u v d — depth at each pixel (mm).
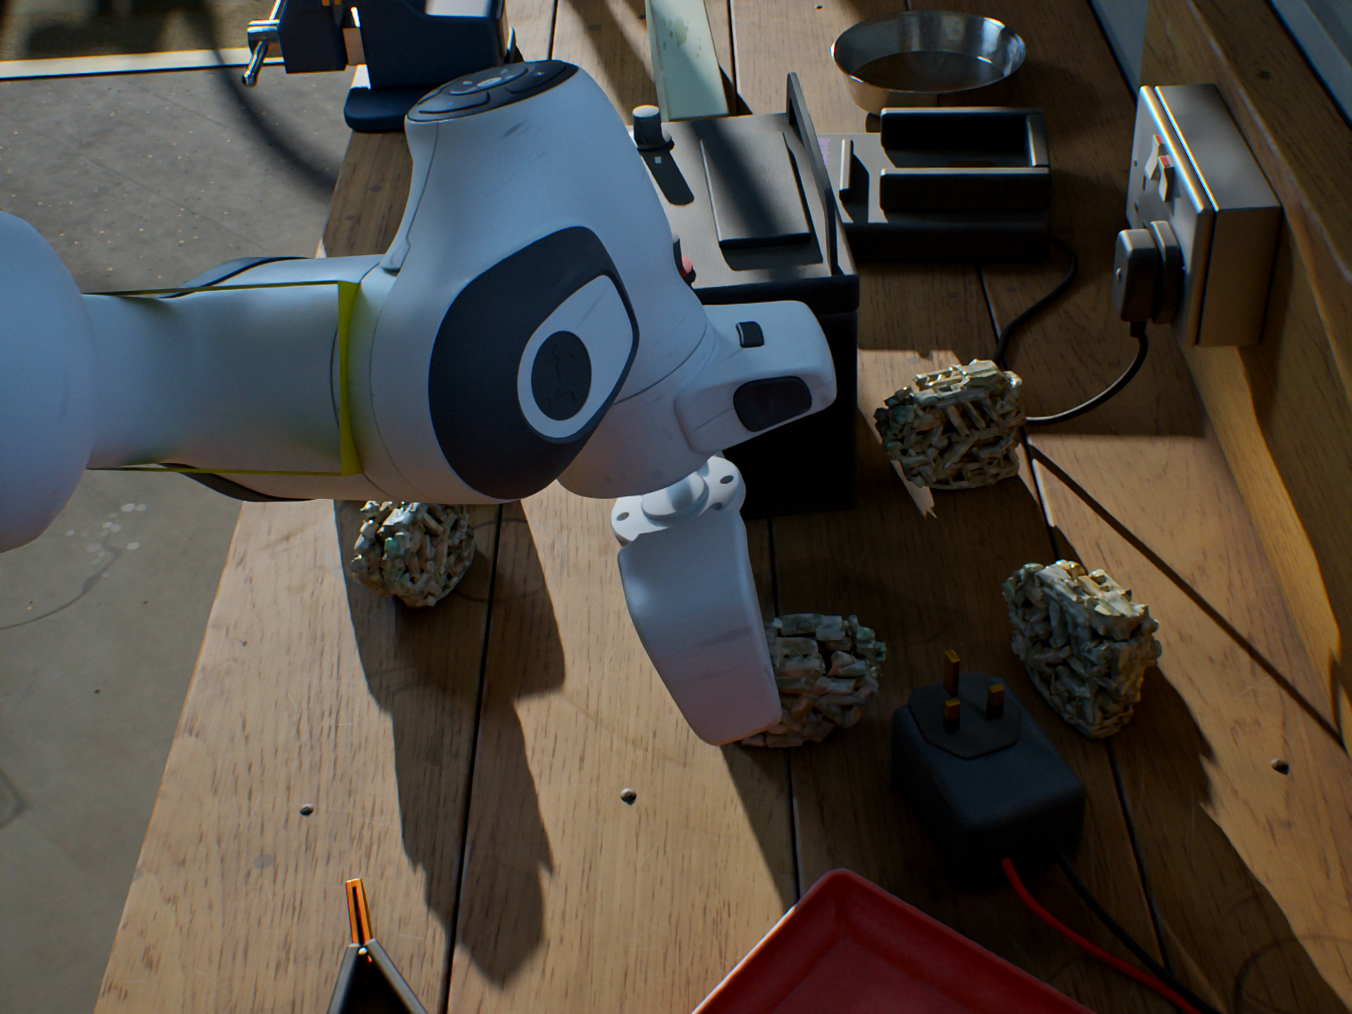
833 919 779
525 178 667
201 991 787
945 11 1458
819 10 1574
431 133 676
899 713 833
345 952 778
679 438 746
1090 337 1150
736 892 814
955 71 1437
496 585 991
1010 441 1023
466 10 1435
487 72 710
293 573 1008
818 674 842
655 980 779
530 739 897
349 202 1345
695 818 850
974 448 1020
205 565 2435
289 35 1433
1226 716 883
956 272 1220
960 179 1209
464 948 798
